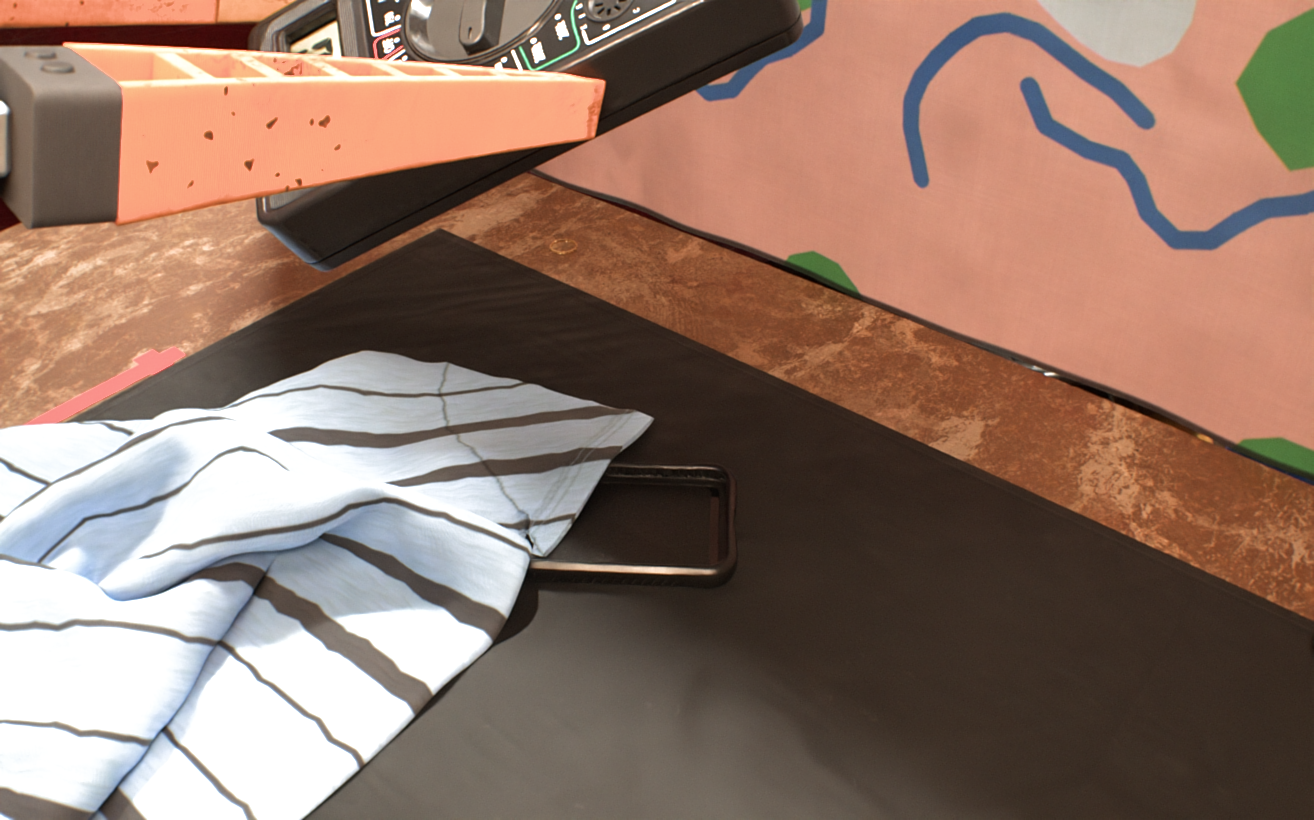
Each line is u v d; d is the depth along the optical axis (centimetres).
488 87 20.2
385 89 18.1
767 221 75.2
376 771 43.8
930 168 64.5
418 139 19.3
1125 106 55.4
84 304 72.8
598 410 62.4
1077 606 50.7
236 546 47.7
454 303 72.1
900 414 62.8
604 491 57.2
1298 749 43.6
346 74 17.8
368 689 46.2
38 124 13.5
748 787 43.3
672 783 43.5
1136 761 43.7
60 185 14.0
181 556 47.2
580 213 82.3
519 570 49.9
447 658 47.8
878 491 57.4
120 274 75.9
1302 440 57.0
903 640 49.3
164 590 49.3
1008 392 64.4
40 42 108.8
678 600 51.4
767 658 48.6
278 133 16.6
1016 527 55.1
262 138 16.4
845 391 64.6
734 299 72.6
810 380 65.4
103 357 67.7
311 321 70.6
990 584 52.0
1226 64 51.2
